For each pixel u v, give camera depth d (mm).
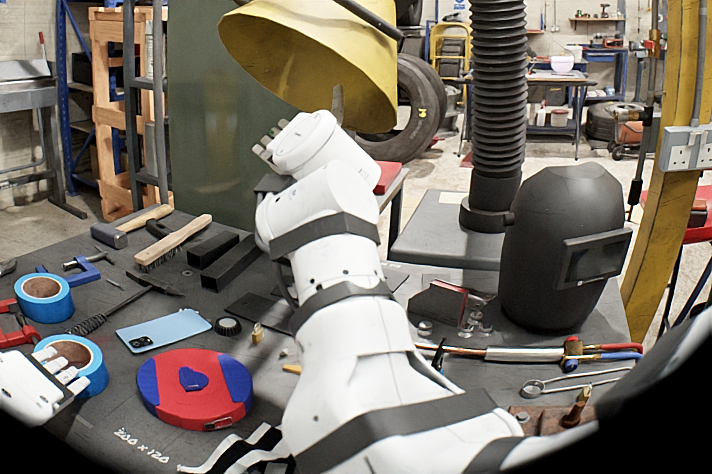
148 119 2294
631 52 6212
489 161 1128
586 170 639
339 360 258
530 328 591
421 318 686
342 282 322
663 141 708
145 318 646
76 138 3145
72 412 354
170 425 383
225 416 401
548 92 6452
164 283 754
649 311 669
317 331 289
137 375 450
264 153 696
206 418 386
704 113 679
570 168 659
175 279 805
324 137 468
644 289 687
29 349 463
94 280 740
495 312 672
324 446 189
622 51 5854
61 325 560
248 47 778
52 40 2997
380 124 709
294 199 410
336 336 277
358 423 186
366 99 760
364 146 3928
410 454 154
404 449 159
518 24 1085
